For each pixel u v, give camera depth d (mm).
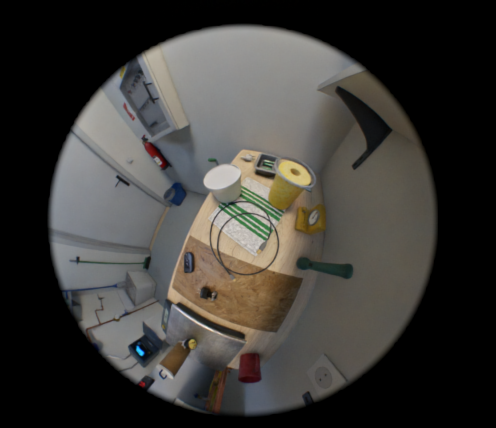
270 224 271
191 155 611
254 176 353
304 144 284
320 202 302
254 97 158
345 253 141
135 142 351
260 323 169
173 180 1233
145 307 497
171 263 1034
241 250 259
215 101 189
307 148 294
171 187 1213
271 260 244
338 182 218
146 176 726
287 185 182
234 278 222
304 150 312
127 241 667
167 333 101
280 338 134
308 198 309
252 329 162
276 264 239
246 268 239
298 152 341
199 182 1060
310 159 338
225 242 269
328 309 101
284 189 199
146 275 855
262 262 244
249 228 276
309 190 318
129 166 434
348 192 167
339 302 87
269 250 255
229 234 272
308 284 205
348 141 123
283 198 228
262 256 250
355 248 113
